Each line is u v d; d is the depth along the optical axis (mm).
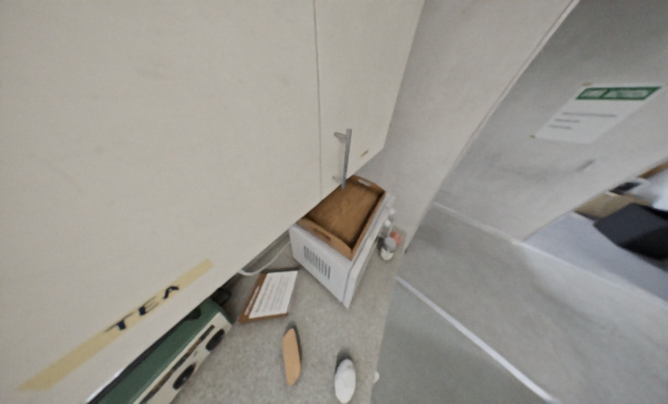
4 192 103
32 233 113
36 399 150
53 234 118
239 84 155
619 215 2405
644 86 1280
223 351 514
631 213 2325
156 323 187
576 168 1555
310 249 558
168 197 147
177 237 165
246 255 247
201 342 459
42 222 113
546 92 1441
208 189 167
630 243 2258
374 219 644
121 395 386
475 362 1194
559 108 1448
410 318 1294
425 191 894
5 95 94
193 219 168
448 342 1236
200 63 132
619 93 1321
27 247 114
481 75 589
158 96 122
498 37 543
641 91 1290
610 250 2245
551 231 2360
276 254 729
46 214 113
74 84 103
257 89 169
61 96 102
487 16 539
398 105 768
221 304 583
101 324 154
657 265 2175
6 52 92
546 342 1364
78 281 134
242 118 166
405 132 805
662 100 1280
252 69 160
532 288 1662
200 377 484
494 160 1784
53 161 107
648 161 1401
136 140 123
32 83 97
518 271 1776
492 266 1765
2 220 106
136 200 134
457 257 1776
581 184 1587
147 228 146
